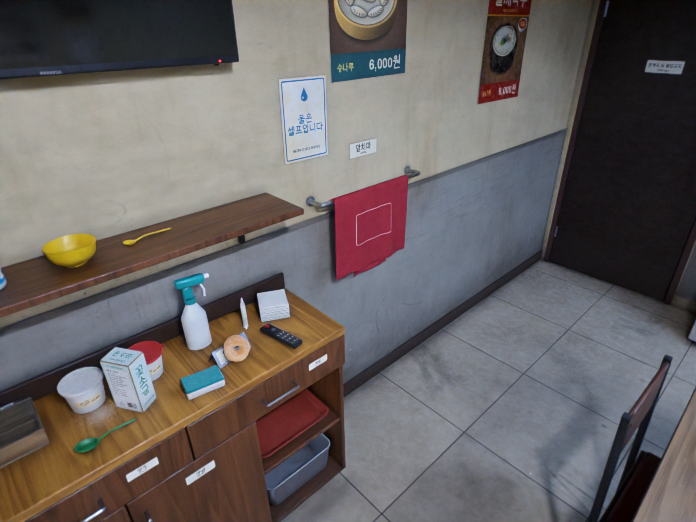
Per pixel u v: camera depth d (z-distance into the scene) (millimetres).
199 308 1422
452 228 2619
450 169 2394
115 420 1208
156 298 1461
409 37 1857
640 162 2993
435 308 2807
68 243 1174
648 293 3233
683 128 2760
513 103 2623
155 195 1348
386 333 2508
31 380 1250
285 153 1621
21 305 994
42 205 1154
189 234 1299
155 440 1166
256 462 1483
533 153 3024
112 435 1164
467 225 2731
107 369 1178
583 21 2883
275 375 1404
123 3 1047
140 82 1215
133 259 1164
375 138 1917
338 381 1699
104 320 1366
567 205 3454
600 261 3411
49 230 1184
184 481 1287
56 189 1163
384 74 1826
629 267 3270
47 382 1280
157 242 1254
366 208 1900
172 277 1476
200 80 1324
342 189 1887
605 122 3068
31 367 1266
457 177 2470
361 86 1766
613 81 2952
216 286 1608
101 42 1043
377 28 1719
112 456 1107
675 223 2962
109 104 1181
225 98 1396
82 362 1331
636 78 2853
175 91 1286
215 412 1280
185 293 1374
